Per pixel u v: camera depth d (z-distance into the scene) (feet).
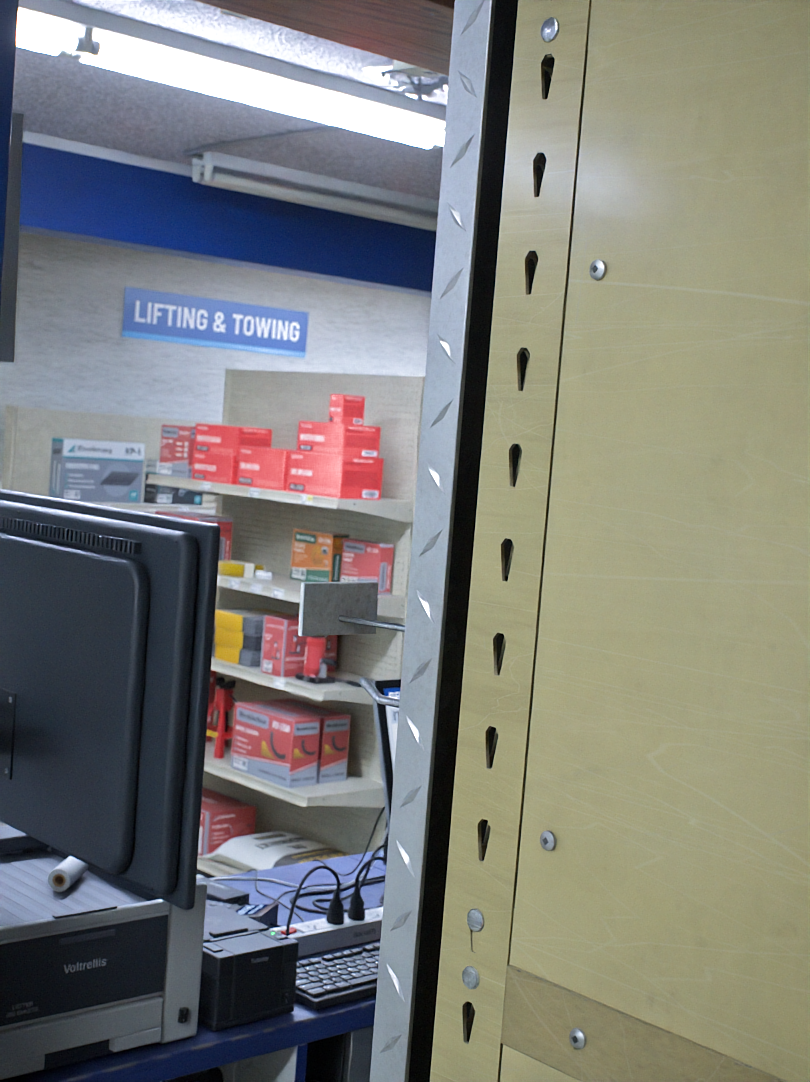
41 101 15.743
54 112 16.278
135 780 5.758
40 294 25.208
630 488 1.883
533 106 2.007
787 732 1.715
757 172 1.751
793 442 1.713
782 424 1.724
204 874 19.702
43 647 6.170
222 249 19.492
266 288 28.224
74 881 6.903
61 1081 6.319
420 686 2.142
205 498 27.529
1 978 6.157
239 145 17.375
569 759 1.951
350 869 9.691
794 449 1.712
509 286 2.036
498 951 2.040
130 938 6.552
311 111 13.508
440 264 2.120
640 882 1.866
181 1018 6.763
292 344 28.731
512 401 2.030
